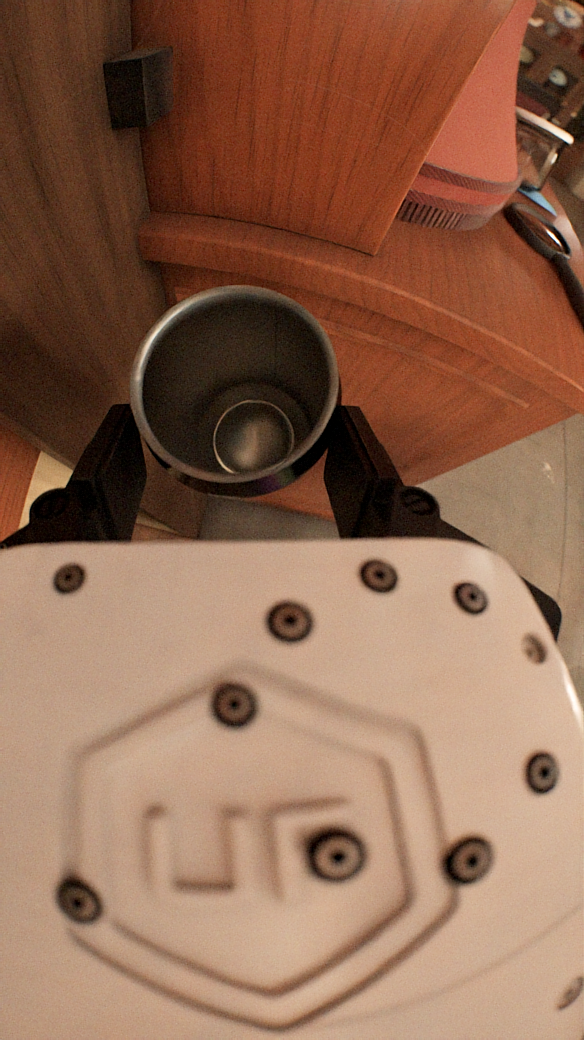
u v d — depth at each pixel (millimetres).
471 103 104
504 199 182
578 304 221
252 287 87
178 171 138
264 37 54
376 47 54
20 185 65
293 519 1099
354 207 154
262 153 125
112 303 179
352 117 96
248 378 189
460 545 54
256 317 116
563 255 225
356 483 95
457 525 1195
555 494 1309
